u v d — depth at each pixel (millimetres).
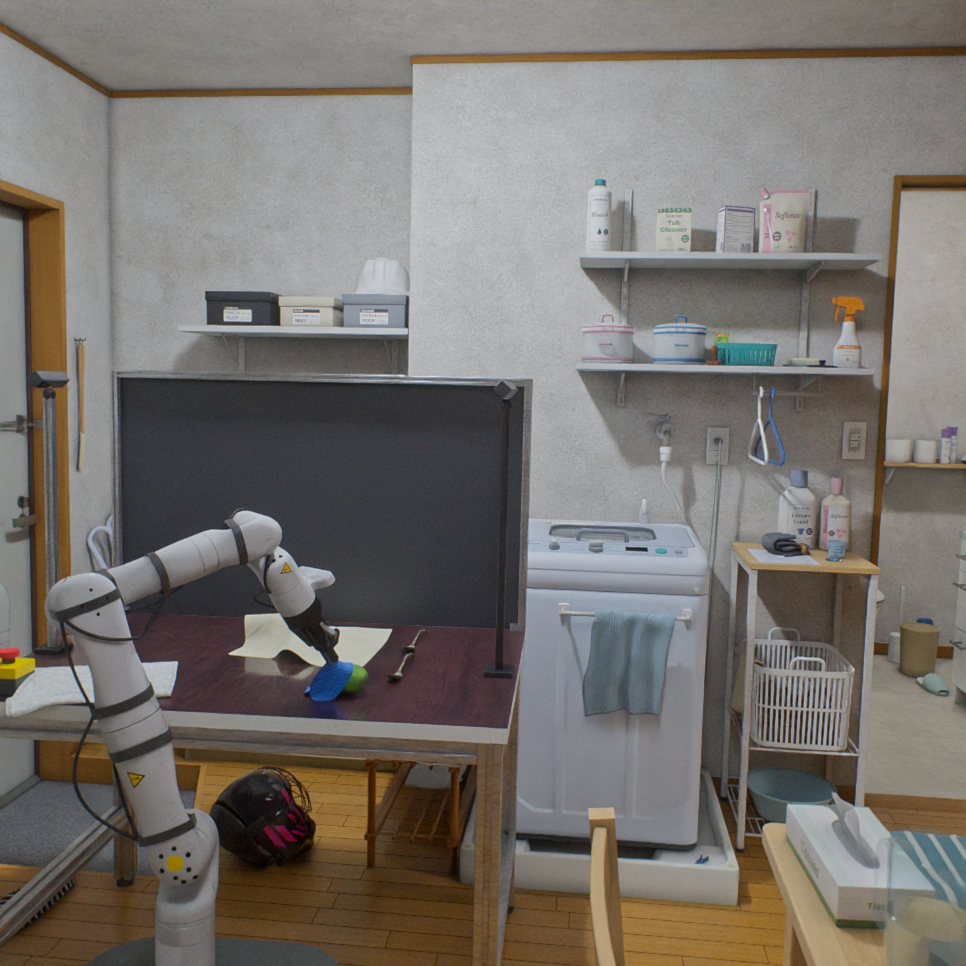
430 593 2462
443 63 3114
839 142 2998
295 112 3502
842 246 3025
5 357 3201
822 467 3093
